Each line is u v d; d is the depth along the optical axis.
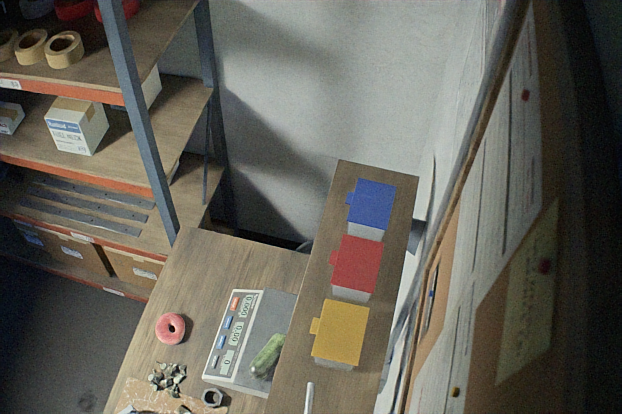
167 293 1.602
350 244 1.038
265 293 1.513
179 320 1.528
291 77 1.845
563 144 0.238
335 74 1.786
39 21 1.530
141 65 1.389
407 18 1.538
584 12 0.275
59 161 1.716
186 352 1.500
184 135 1.785
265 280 1.637
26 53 1.370
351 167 1.215
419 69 1.678
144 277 2.373
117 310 2.552
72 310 2.539
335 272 1.004
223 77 1.921
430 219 1.127
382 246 1.037
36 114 1.844
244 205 2.545
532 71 0.350
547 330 0.219
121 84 1.318
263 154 2.214
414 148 1.968
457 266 0.515
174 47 1.855
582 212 0.197
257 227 2.670
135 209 2.136
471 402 0.325
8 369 2.333
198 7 1.634
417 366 0.630
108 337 2.470
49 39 1.470
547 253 0.245
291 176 2.283
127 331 2.493
